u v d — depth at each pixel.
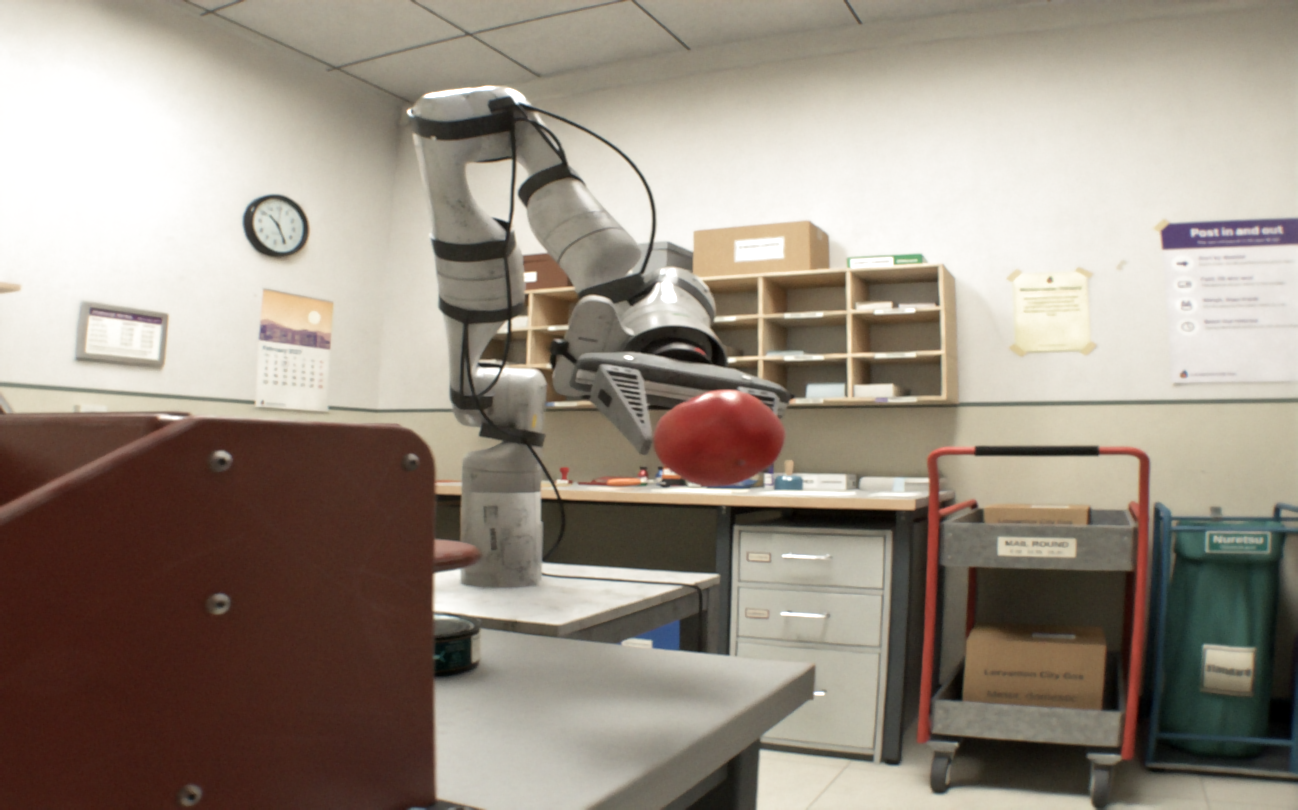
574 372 0.588
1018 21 2.702
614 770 0.360
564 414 3.274
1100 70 2.585
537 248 3.389
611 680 0.519
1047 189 2.638
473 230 0.933
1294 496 2.274
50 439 0.243
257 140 3.080
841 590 2.228
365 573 0.278
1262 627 1.961
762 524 2.392
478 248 0.947
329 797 0.256
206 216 2.902
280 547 0.249
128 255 2.643
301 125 3.261
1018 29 2.679
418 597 0.300
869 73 2.905
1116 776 1.954
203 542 0.226
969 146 2.749
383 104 3.654
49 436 0.244
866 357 2.622
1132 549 1.823
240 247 3.033
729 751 0.439
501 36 3.069
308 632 0.256
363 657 0.275
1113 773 1.976
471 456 1.103
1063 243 2.608
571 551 3.213
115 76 2.557
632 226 3.229
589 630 0.908
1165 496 2.427
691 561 3.021
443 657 0.514
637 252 0.821
